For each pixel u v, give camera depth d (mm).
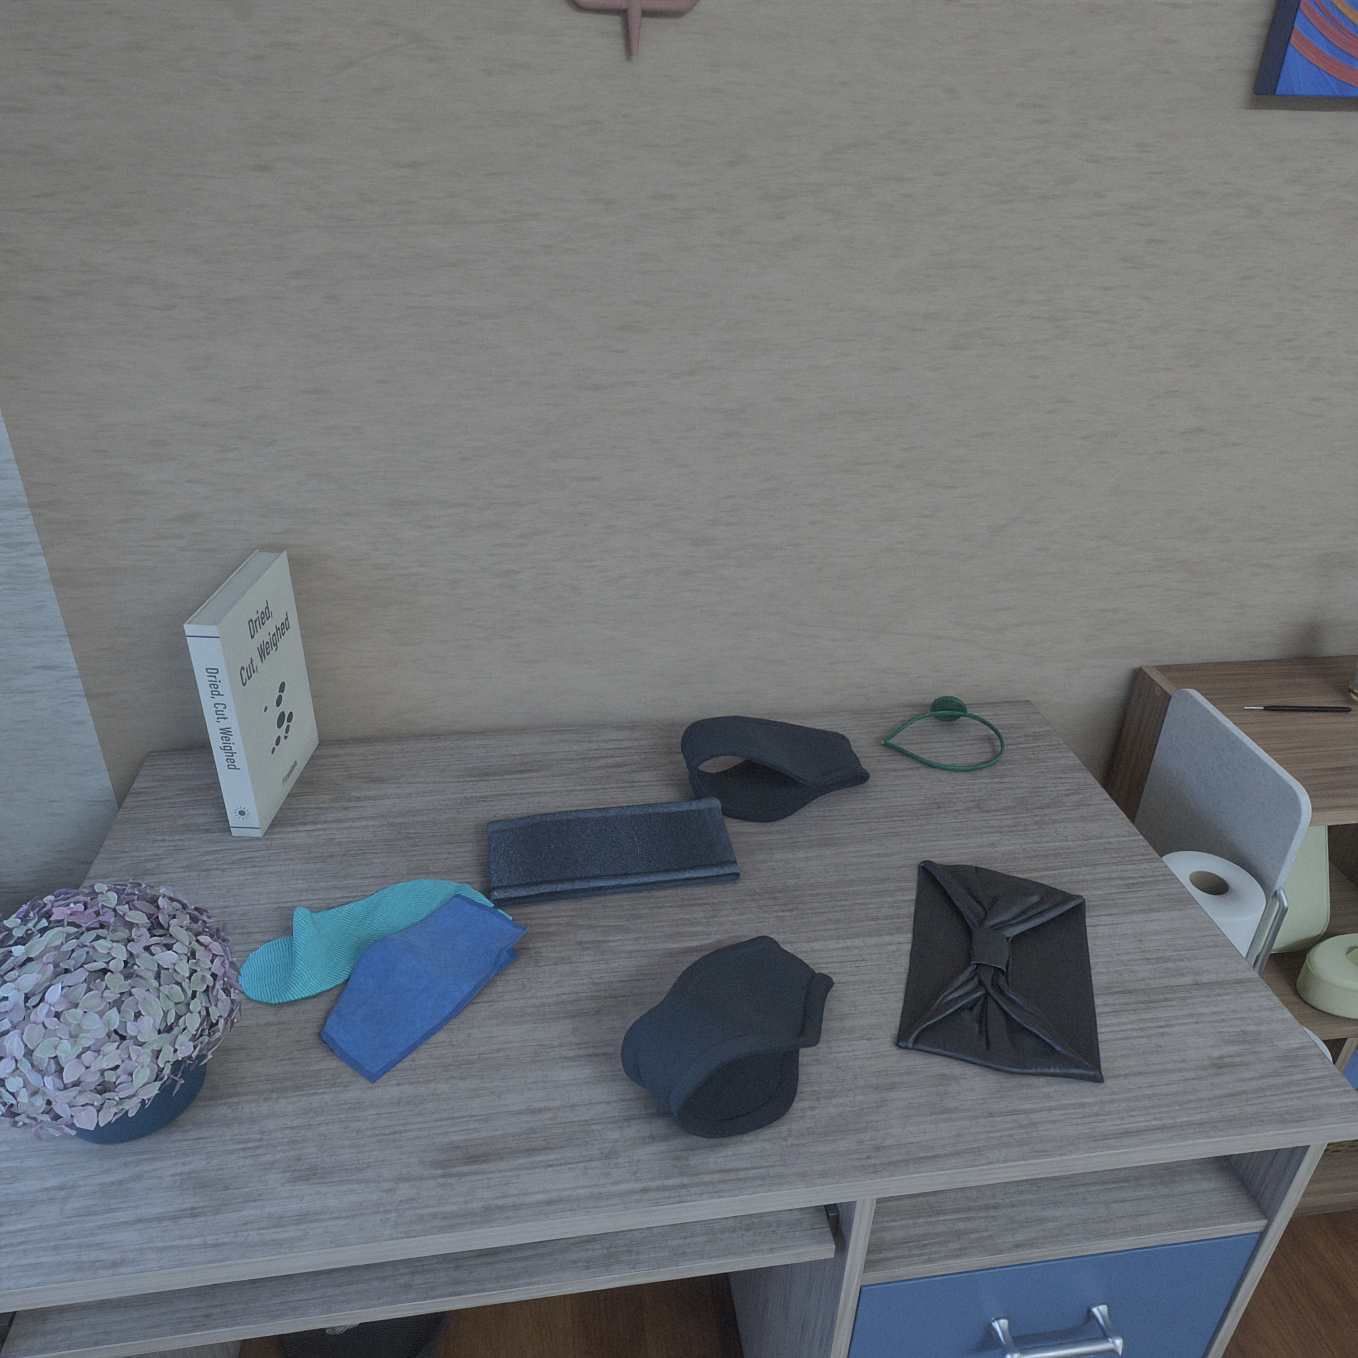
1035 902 1053
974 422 1224
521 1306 1454
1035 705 1441
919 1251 915
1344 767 1220
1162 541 1342
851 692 1385
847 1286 898
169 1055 740
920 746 1305
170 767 1222
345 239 1031
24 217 982
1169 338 1209
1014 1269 926
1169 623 1407
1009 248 1132
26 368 1045
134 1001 728
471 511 1185
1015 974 976
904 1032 912
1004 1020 917
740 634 1316
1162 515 1323
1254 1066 896
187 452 1108
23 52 922
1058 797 1220
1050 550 1324
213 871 1070
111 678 1219
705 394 1160
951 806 1199
